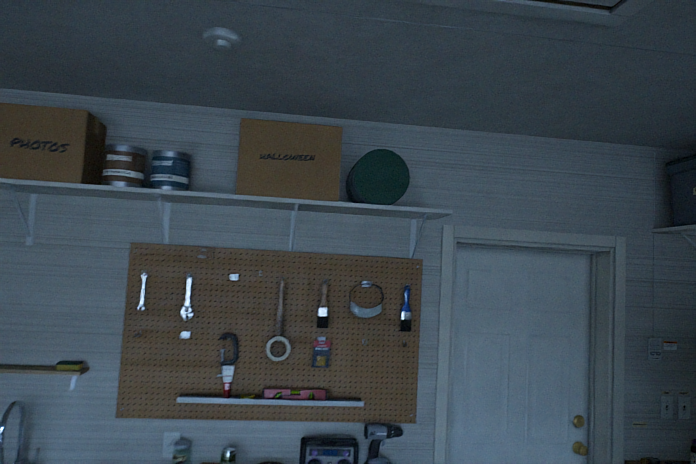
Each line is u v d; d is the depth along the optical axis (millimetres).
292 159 2389
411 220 2726
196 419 2501
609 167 2895
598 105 2310
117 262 2530
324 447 2442
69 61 2127
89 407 2468
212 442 2527
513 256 2950
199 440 2520
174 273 2535
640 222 2895
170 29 1787
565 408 2925
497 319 2913
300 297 2604
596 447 2868
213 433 2531
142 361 2488
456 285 2896
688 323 2889
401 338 2654
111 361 2495
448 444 2671
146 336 2498
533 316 2940
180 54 1995
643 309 2861
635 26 1595
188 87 2363
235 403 2434
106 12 1688
